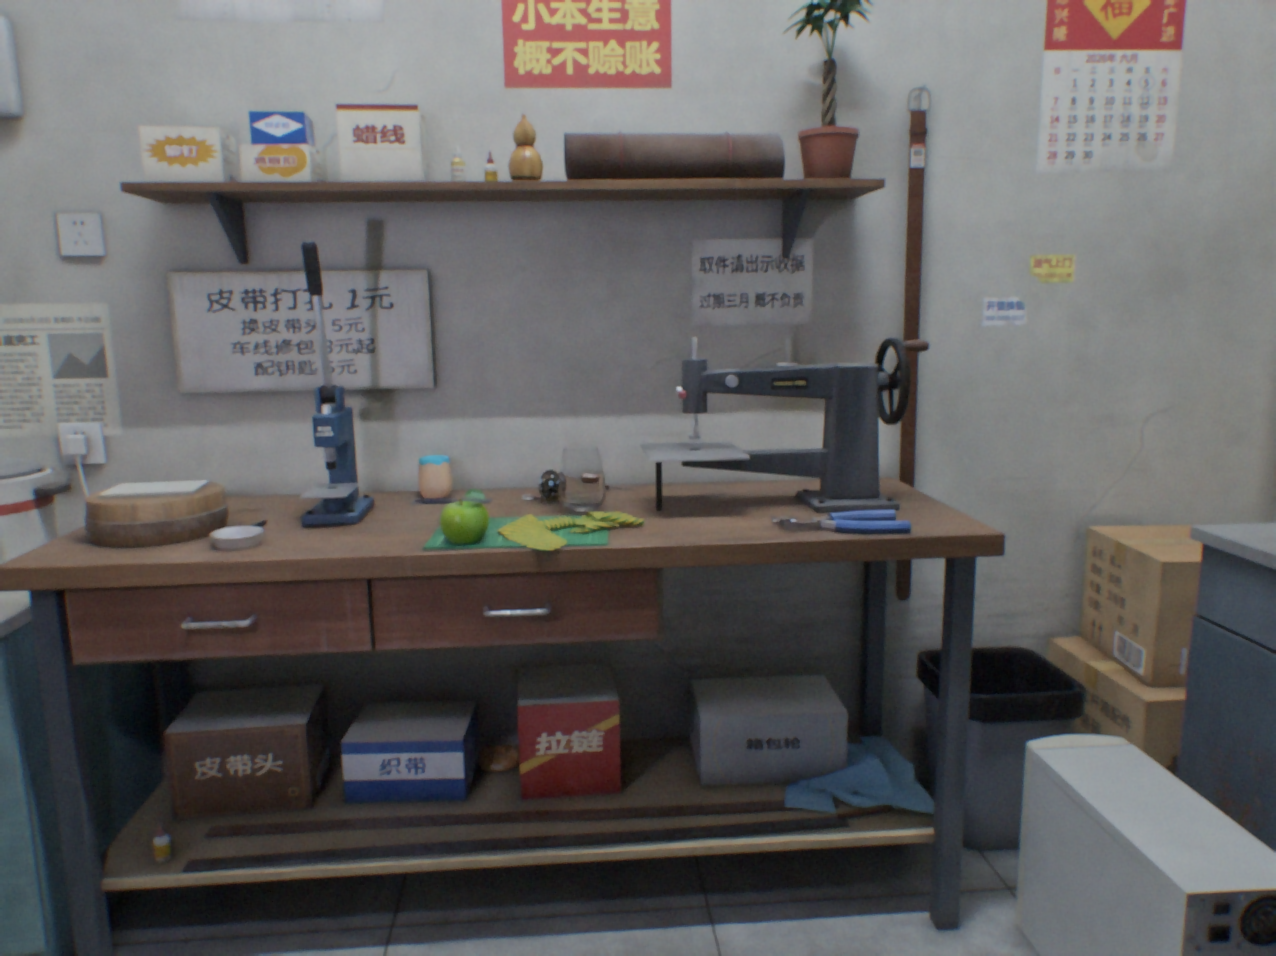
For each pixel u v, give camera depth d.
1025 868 1.720
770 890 1.880
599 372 2.032
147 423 1.979
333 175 1.921
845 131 1.830
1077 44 1.984
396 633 1.546
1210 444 2.167
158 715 2.092
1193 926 1.279
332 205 1.931
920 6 1.950
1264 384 2.152
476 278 1.978
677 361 2.041
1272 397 2.159
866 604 2.106
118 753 1.898
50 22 1.833
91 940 1.630
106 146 1.879
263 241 1.933
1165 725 1.845
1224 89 2.027
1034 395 2.115
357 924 1.797
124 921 1.820
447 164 1.933
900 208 2.019
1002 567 2.182
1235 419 2.161
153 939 1.766
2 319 1.919
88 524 1.597
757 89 1.954
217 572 1.494
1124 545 1.981
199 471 2.005
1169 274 2.090
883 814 1.817
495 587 1.545
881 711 2.141
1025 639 2.219
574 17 1.900
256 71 1.876
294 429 2.004
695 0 1.914
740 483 2.066
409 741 1.867
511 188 1.774
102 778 1.831
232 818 1.841
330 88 1.891
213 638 1.524
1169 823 1.437
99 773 1.820
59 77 1.851
